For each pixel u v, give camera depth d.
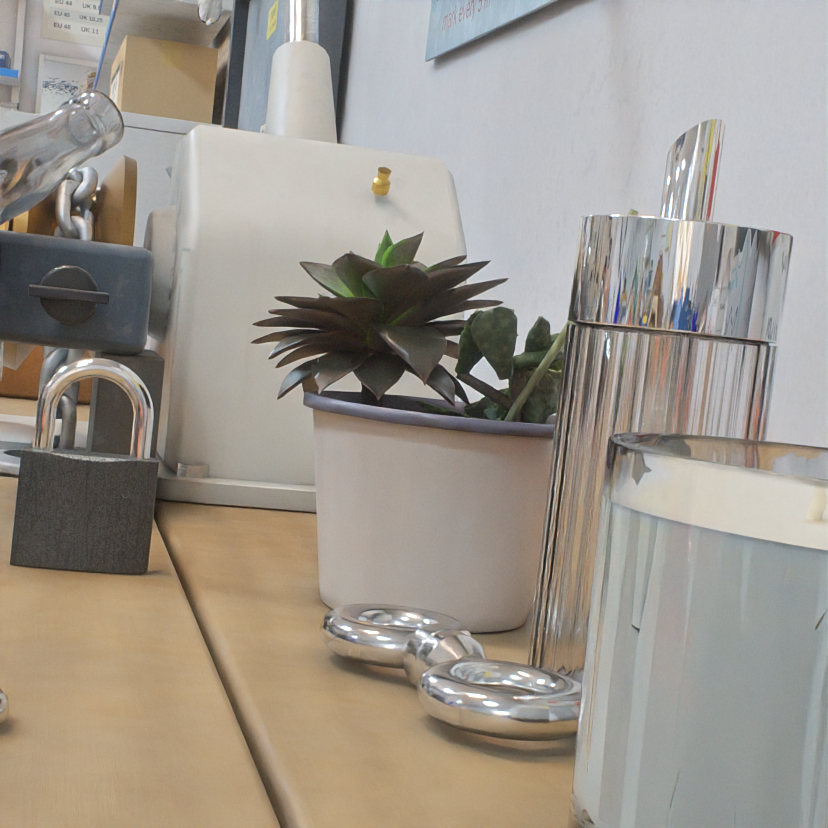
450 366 0.868
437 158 0.931
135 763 0.372
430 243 0.871
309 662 0.492
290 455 0.847
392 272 0.559
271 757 0.391
